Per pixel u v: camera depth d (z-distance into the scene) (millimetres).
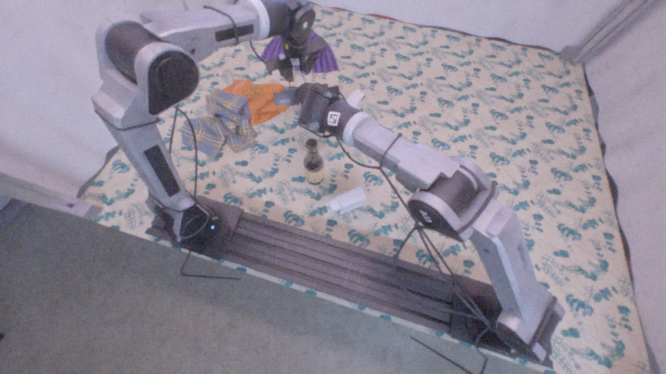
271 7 347
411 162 312
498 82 851
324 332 1195
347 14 1005
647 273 556
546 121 779
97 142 666
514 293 316
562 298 556
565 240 614
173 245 591
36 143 532
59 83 542
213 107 738
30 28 480
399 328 1208
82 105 594
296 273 538
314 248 555
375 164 699
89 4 561
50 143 556
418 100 808
